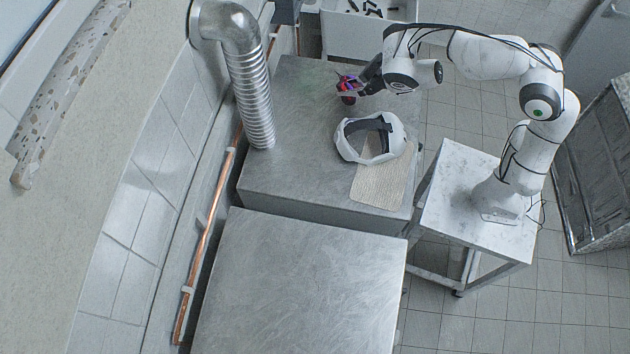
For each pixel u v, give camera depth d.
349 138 1.318
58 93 0.441
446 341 1.892
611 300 1.938
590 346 1.819
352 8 2.228
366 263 1.127
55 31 0.452
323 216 1.304
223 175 1.179
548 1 2.161
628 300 1.932
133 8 0.584
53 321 0.490
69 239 0.528
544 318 1.920
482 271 2.064
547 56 0.770
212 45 0.958
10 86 0.394
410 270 1.869
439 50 2.819
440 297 2.004
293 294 1.085
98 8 0.521
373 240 1.159
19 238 0.411
